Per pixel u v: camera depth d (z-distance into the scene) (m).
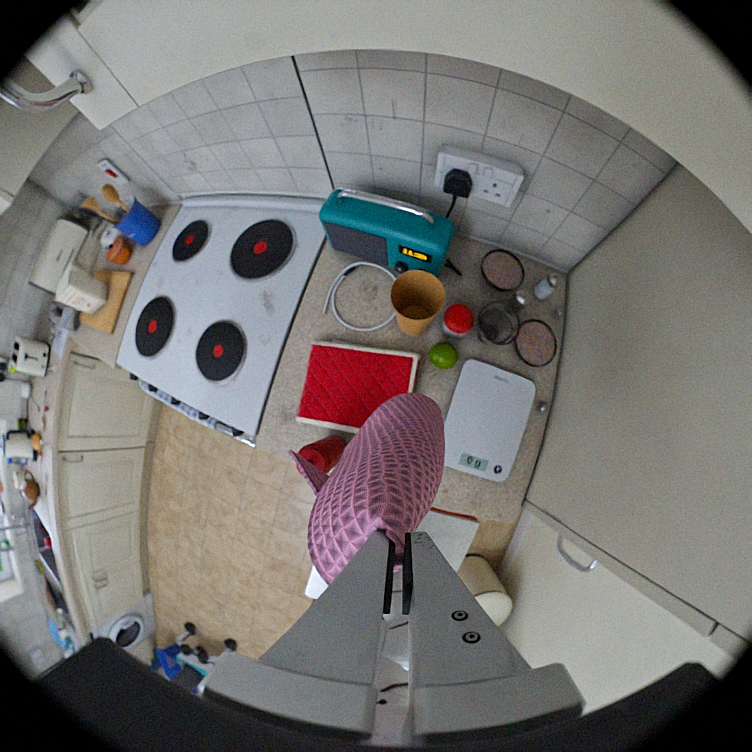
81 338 0.705
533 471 0.538
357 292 0.620
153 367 0.640
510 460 0.521
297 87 0.302
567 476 0.405
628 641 0.274
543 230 0.492
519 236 0.547
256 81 0.284
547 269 0.594
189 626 1.247
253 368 0.612
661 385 0.236
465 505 0.532
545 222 0.467
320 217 0.502
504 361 0.571
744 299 0.100
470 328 0.532
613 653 0.287
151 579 1.391
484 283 0.601
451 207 0.479
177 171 0.559
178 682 0.681
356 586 0.056
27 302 0.673
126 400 1.204
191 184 0.627
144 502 1.455
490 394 0.546
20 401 0.695
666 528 0.151
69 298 0.543
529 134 0.289
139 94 0.071
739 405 0.102
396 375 0.550
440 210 0.565
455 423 0.544
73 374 0.808
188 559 1.411
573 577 0.685
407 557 0.073
